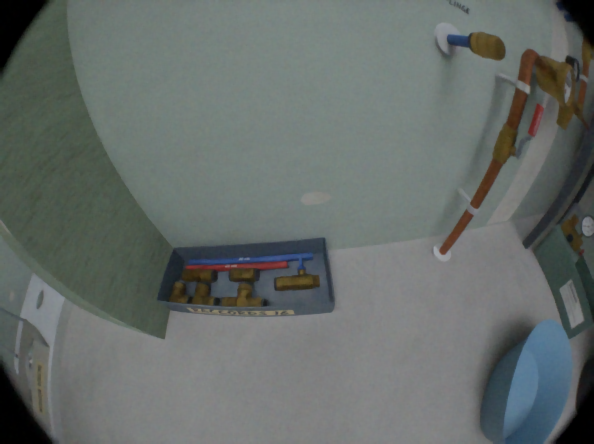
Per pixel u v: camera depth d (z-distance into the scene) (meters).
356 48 0.155
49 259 0.089
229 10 0.112
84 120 0.138
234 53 0.152
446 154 0.256
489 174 0.215
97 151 0.180
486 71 0.139
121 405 0.152
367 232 0.395
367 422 0.187
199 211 0.322
